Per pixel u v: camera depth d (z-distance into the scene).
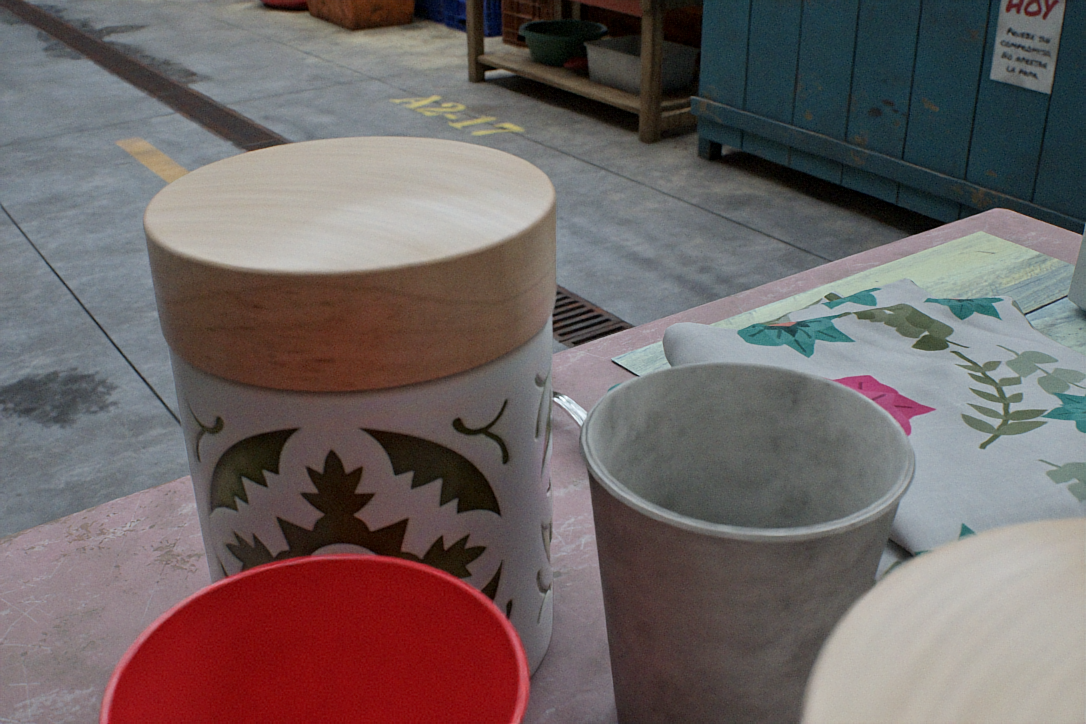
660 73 3.205
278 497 0.268
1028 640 0.135
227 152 3.232
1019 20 2.221
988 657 0.132
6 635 0.341
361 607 0.233
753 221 2.719
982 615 0.139
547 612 0.330
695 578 0.242
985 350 0.475
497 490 0.283
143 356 2.091
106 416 1.894
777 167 3.099
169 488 0.414
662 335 0.527
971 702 0.126
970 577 0.146
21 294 2.349
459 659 0.227
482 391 0.267
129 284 2.390
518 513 0.294
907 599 0.142
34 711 0.312
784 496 0.304
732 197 2.873
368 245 0.250
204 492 0.287
